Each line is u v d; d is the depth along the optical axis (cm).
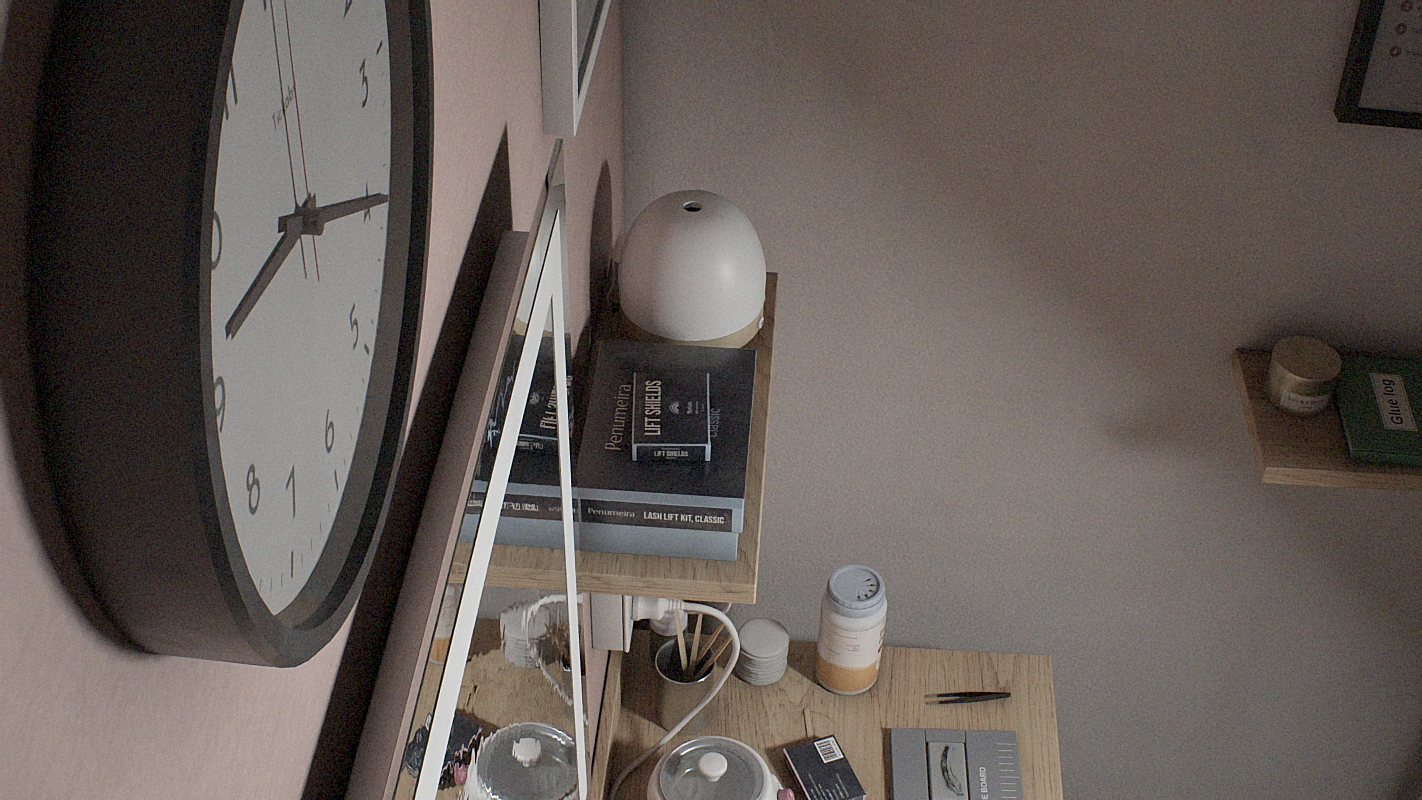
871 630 181.8
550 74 112.3
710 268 142.6
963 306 179.0
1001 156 166.9
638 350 140.8
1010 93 162.2
